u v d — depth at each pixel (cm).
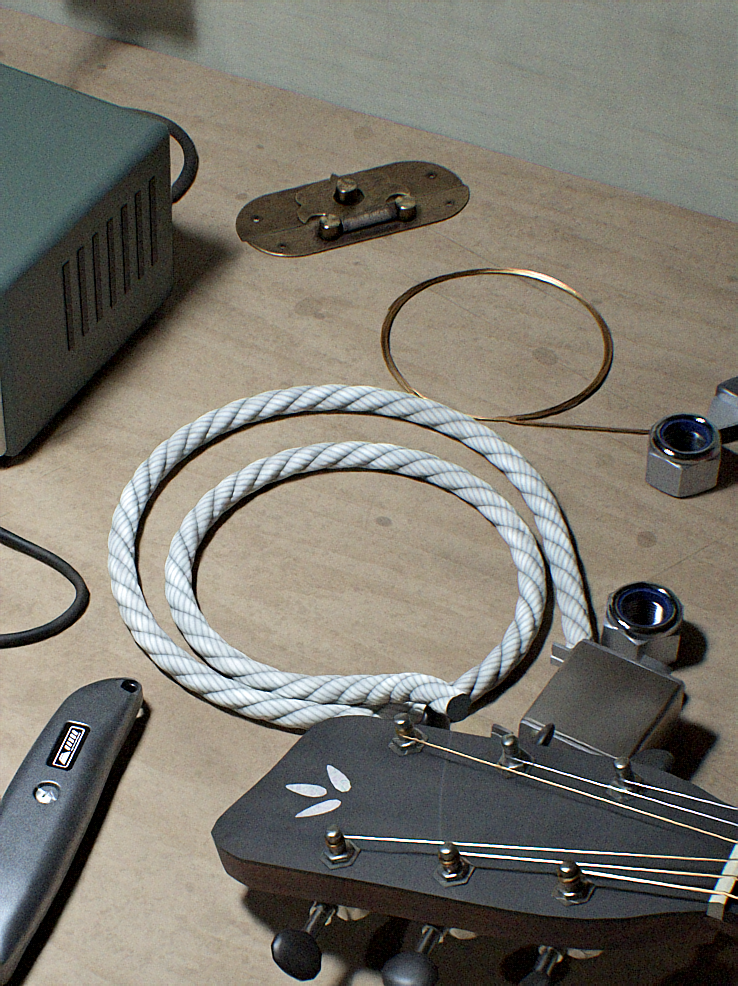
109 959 92.1
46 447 110.5
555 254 119.1
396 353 114.5
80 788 95.2
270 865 89.9
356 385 113.0
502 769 90.3
